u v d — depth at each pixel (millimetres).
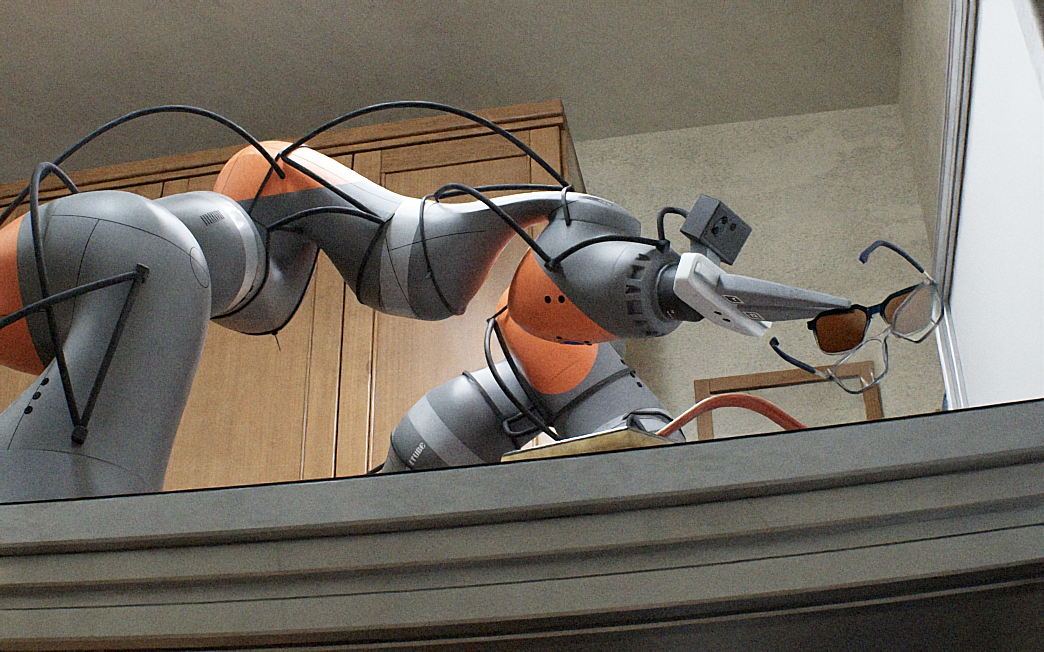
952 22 1664
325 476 2514
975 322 1984
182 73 3286
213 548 587
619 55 3256
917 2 2869
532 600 543
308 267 1590
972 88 1752
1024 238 1537
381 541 572
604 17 3139
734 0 3087
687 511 548
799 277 3210
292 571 574
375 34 3182
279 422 2604
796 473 535
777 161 3393
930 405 2971
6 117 3412
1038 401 527
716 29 3174
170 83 3318
